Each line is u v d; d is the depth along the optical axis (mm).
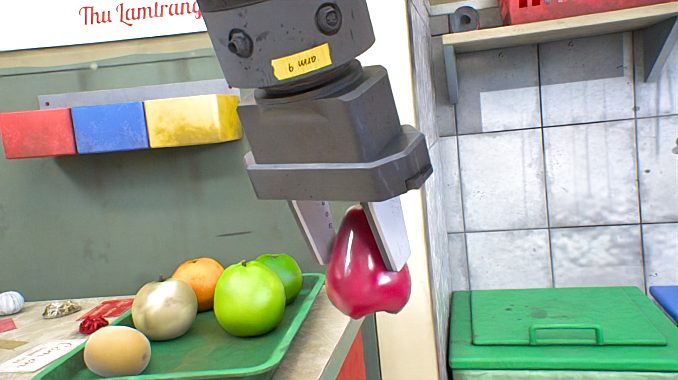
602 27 1341
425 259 1072
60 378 695
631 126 1545
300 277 896
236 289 761
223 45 338
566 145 1576
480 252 1647
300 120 360
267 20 319
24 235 1202
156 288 793
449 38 1311
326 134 356
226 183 1119
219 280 783
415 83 1039
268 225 1114
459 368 1172
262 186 399
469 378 1172
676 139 1532
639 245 1575
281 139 375
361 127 348
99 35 1121
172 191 1139
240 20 322
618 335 1188
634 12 1245
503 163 1609
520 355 1160
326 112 348
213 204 1128
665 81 1521
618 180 1565
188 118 1001
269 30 321
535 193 1603
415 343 1093
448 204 1647
